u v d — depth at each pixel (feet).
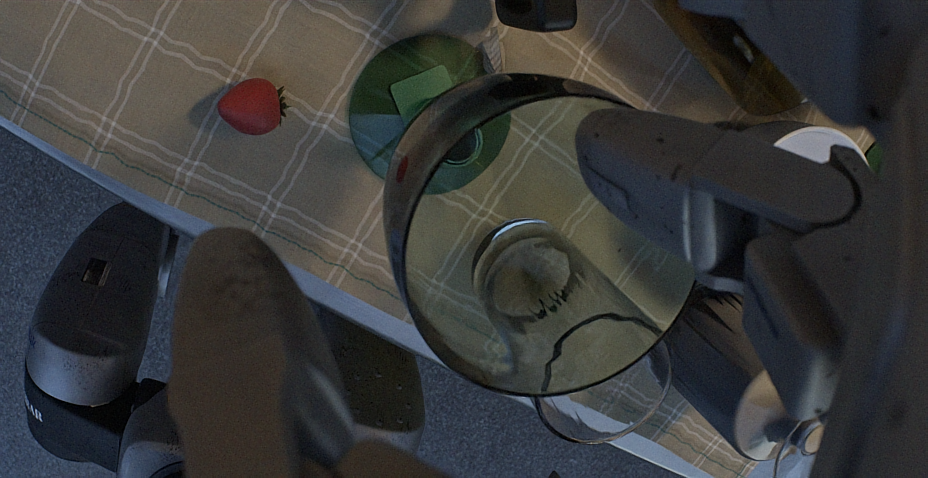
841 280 0.332
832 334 0.327
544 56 1.105
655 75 1.179
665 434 1.445
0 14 0.894
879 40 0.212
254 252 0.307
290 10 1.014
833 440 0.179
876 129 0.242
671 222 0.435
